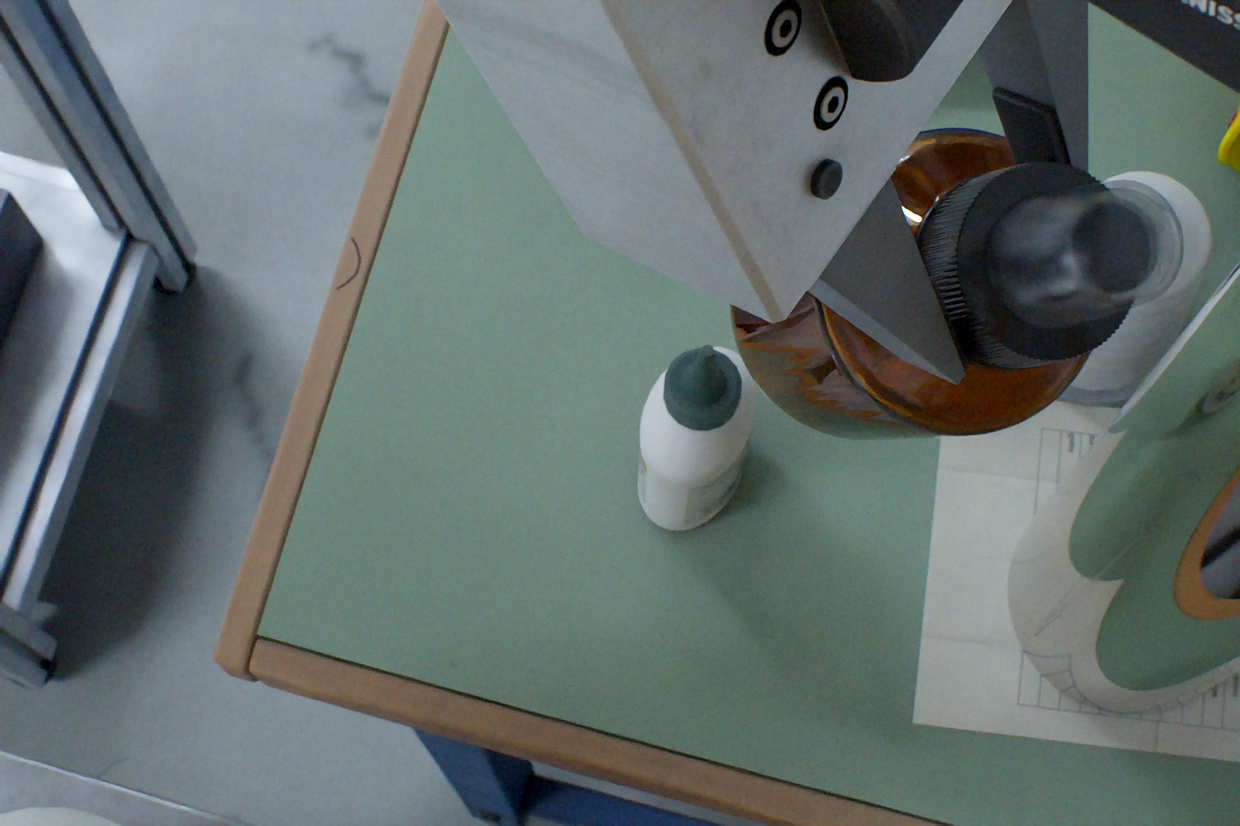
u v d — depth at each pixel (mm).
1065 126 424
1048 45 405
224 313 1795
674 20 294
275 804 1687
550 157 344
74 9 1872
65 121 1470
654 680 808
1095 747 799
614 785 1688
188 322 1793
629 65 294
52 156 1835
